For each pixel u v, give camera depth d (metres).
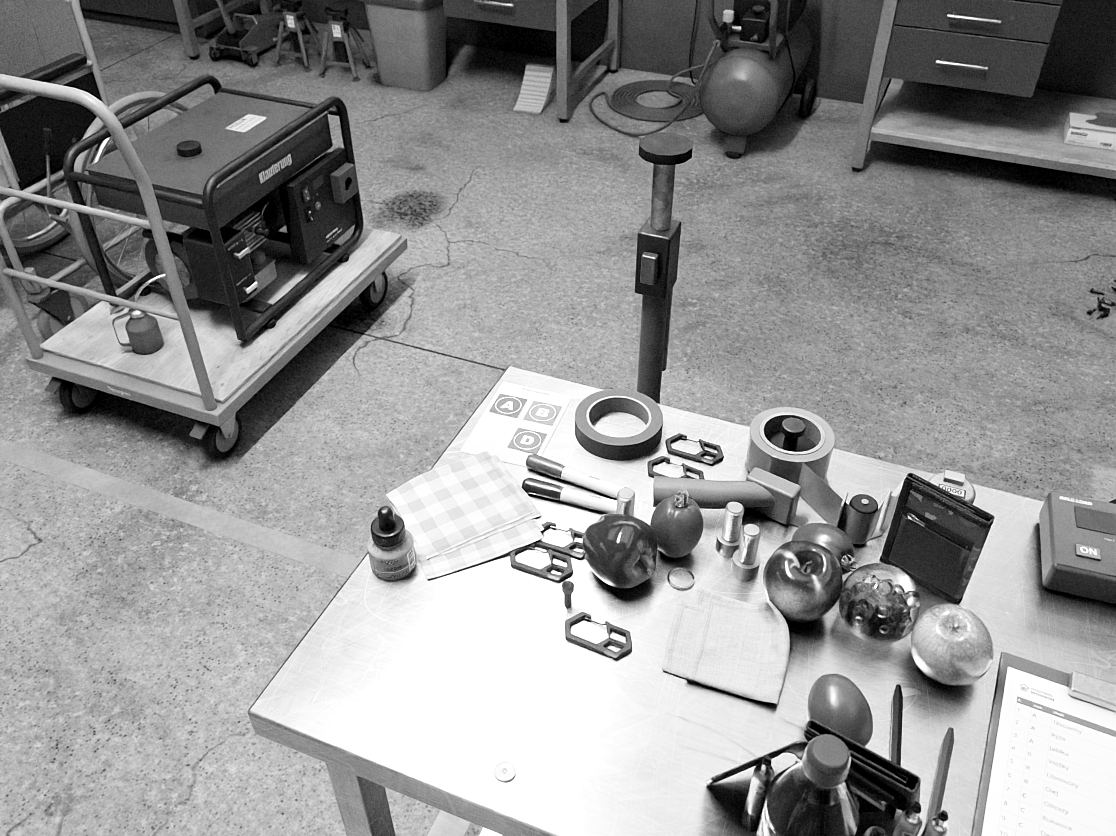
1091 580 1.022
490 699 0.953
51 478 2.441
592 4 4.419
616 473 1.198
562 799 0.874
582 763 0.901
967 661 0.918
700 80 3.577
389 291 3.093
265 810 1.773
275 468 2.467
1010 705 0.941
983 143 3.501
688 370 2.775
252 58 4.529
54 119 2.631
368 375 2.760
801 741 0.792
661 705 0.947
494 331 2.924
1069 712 0.935
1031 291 3.085
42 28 2.728
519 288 3.105
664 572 1.076
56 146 2.659
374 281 2.950
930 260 3.229
